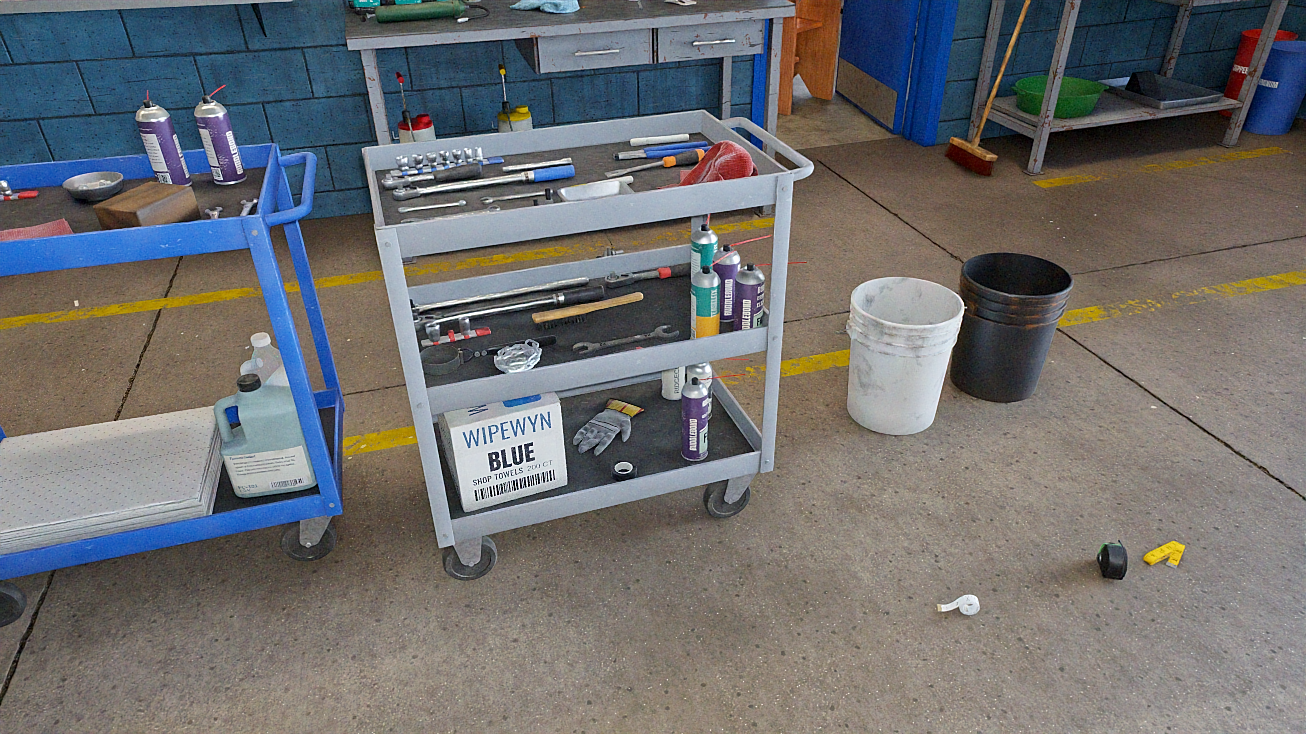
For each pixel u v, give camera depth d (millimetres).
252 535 2204
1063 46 3961
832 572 2053
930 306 2530
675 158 1909
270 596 2028
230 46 3546
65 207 1820
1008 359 2541
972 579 2028
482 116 3955
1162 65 4825
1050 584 2012
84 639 1939
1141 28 4698
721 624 1926
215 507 2036
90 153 3604
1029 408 2604
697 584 2028
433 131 3728
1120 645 1865
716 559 2095
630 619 1943
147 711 1777
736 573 2055
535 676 1820
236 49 3557
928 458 2410
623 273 2263
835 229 3768
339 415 2281
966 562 2074
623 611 1963
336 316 3182
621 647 1878
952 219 3831
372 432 2566
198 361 2930
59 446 2117
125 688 1826
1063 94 4545
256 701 1788
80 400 2744
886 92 4871
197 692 1811
